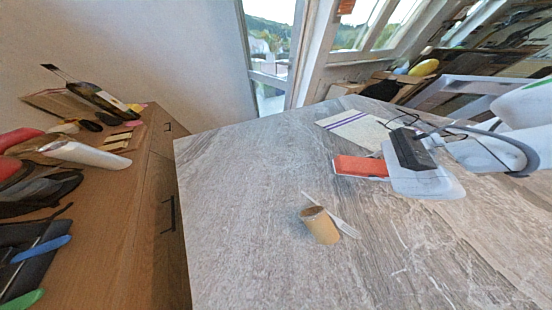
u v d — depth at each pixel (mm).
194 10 662
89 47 611
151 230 305
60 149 270
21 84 551
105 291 196
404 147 191
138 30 634
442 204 254
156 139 578
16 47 529
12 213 283
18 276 188
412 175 208
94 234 256
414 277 175
